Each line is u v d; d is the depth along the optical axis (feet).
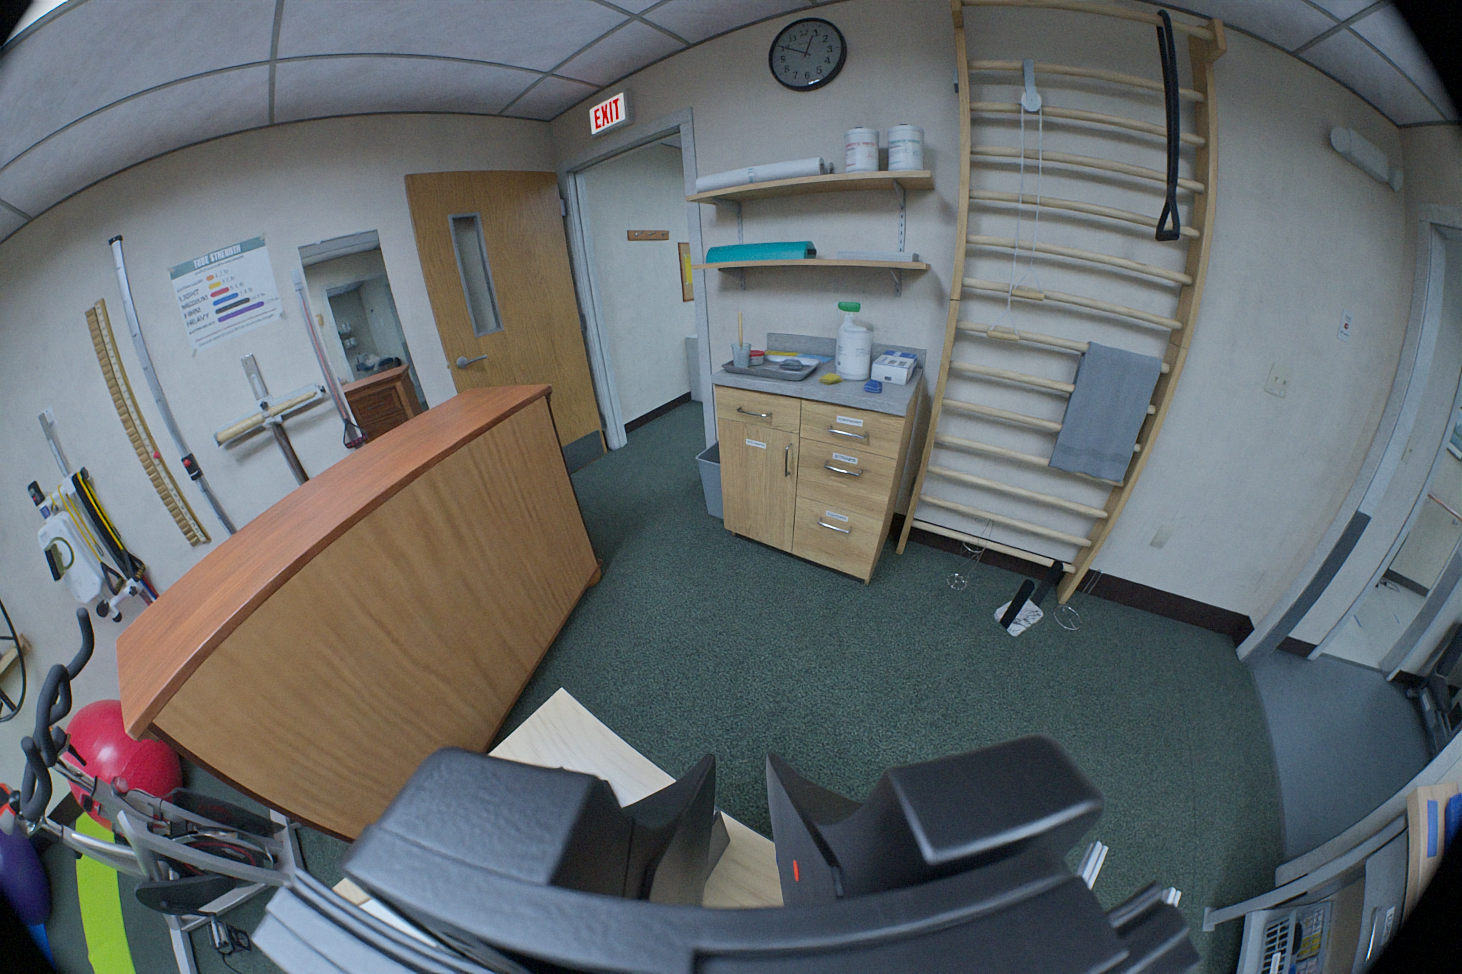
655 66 4.176
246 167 2.122
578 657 4.414
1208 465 2.574
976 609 4.480
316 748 1.451
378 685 2.056
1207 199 1.403
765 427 4.650
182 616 1.016
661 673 4.202
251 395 3.290
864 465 4.084
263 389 3.398
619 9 2.681
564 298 7.127
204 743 0.745
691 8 2.826
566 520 4.640
